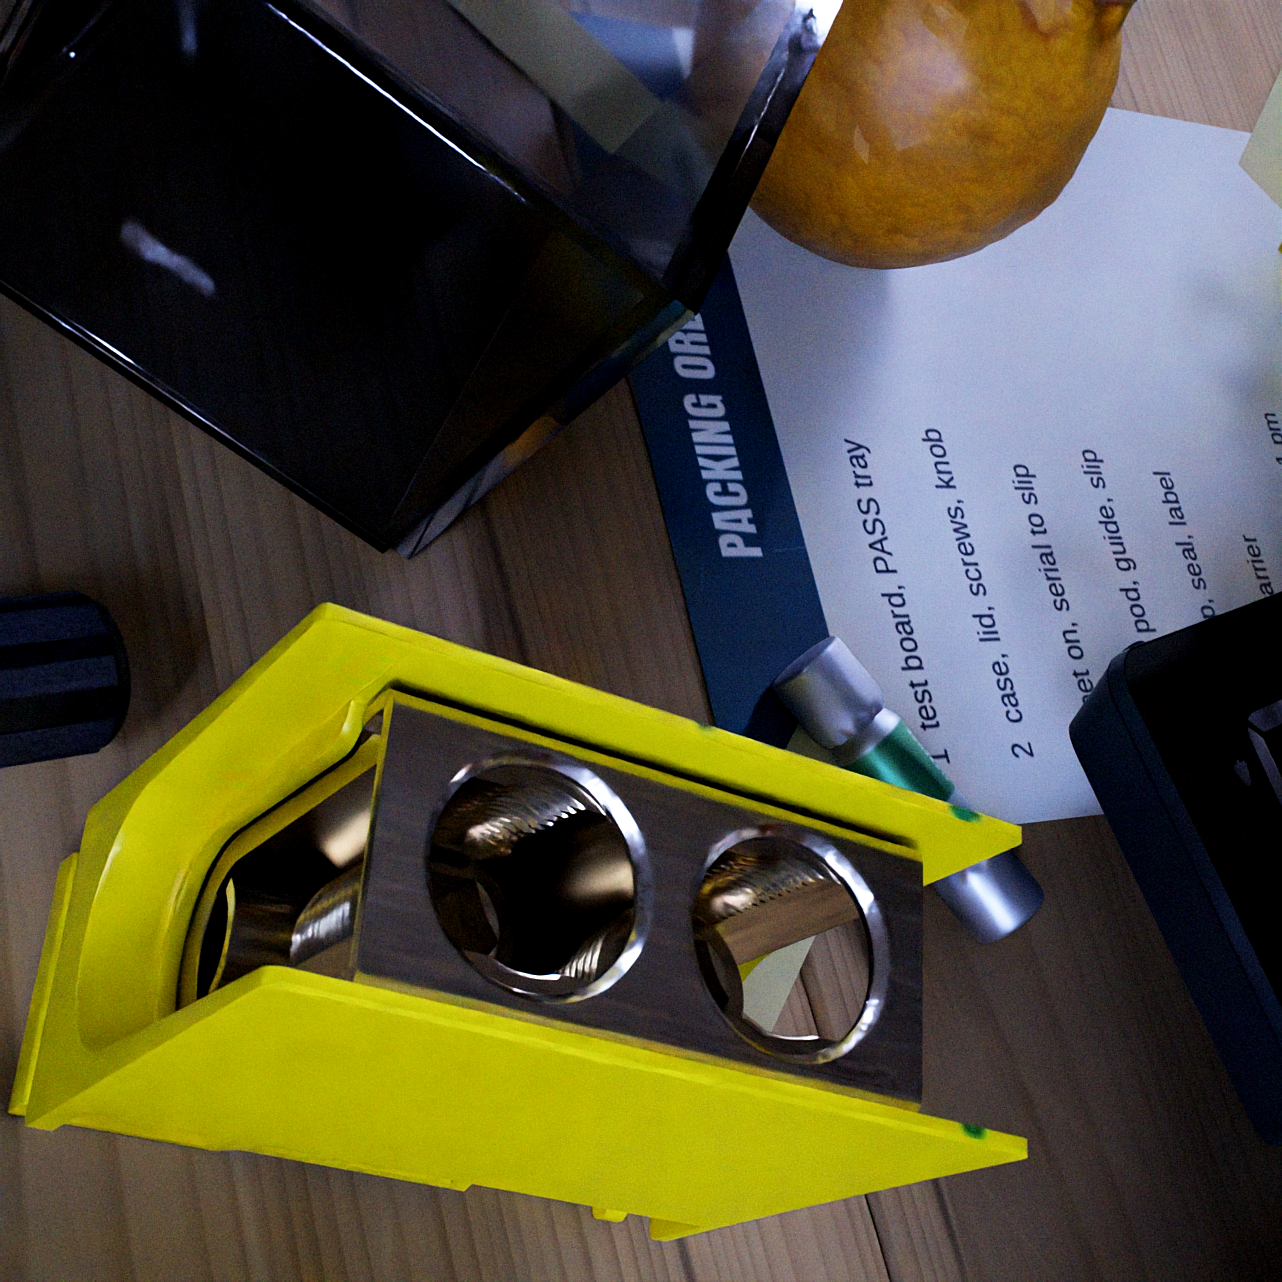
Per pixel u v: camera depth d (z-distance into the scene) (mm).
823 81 310
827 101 311
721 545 321
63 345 270
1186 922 312
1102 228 408
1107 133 421
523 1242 260
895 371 359
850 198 319
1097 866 343
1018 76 309
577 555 305
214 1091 201
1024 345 381
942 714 335
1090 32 311
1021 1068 317
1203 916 309
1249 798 320
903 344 362
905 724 314
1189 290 417
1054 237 398
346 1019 175
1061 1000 327
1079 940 334
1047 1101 318
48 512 260
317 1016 175
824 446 342
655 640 308
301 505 282
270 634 272
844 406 348
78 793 249
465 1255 255
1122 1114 326
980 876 310
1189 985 314
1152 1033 336
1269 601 346
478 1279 255
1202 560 387
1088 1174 317
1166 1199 324
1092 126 326
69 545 260
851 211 322
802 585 328
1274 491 408
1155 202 422
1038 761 343
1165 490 389
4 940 238
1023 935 328
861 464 345
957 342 371
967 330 373
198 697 263
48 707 232
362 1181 251
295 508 281
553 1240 263
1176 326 410
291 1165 247
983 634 347
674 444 323
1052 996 327
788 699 309
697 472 324
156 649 262
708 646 312
